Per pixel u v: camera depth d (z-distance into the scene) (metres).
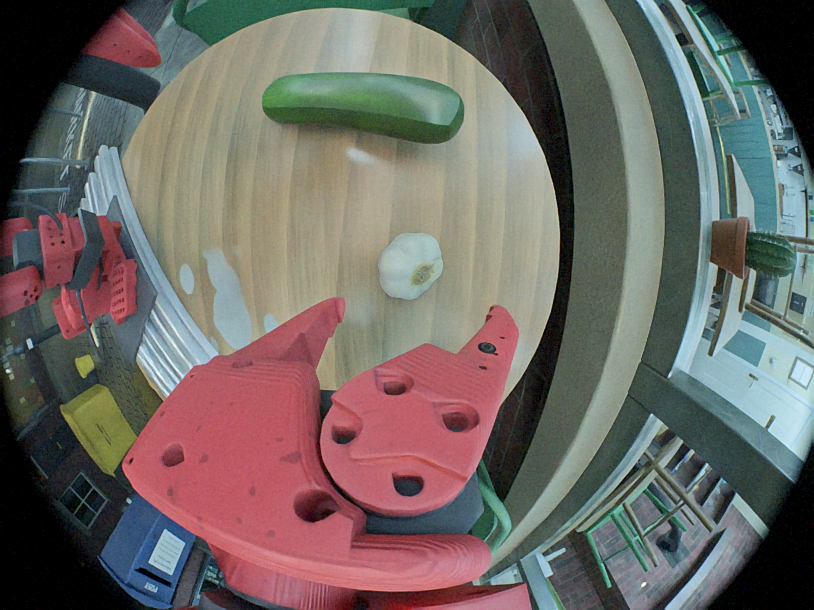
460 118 0.107
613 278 0.184
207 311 0.171
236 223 0.152
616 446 0.225
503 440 0.573
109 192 0.081
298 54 0.107
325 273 0.174
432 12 0.365
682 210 0.124
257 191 0.147
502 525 0.265
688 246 0.127
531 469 0.333
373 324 0.191
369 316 0.188
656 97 0.092
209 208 0.143
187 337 0.154
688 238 0.125
